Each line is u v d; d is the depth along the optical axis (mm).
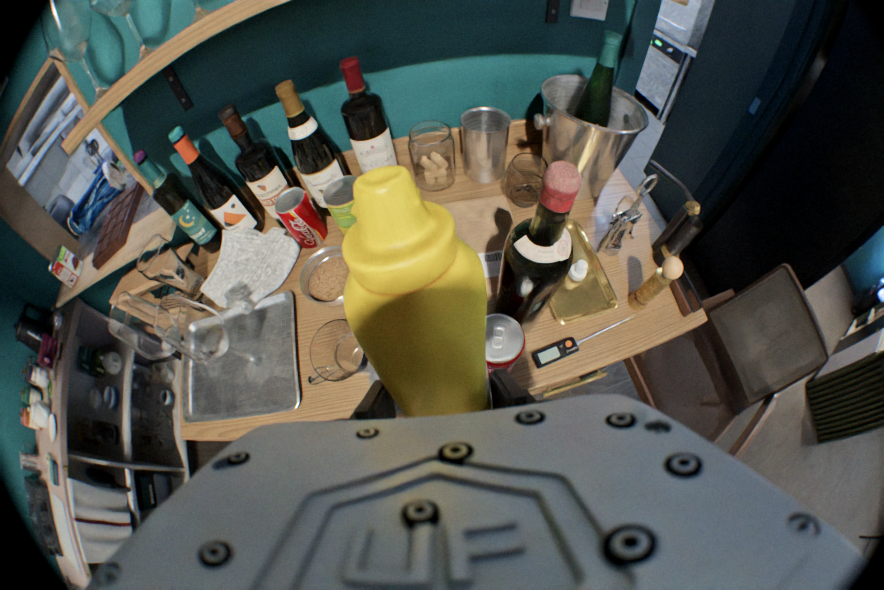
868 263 1035
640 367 843
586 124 407
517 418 57
